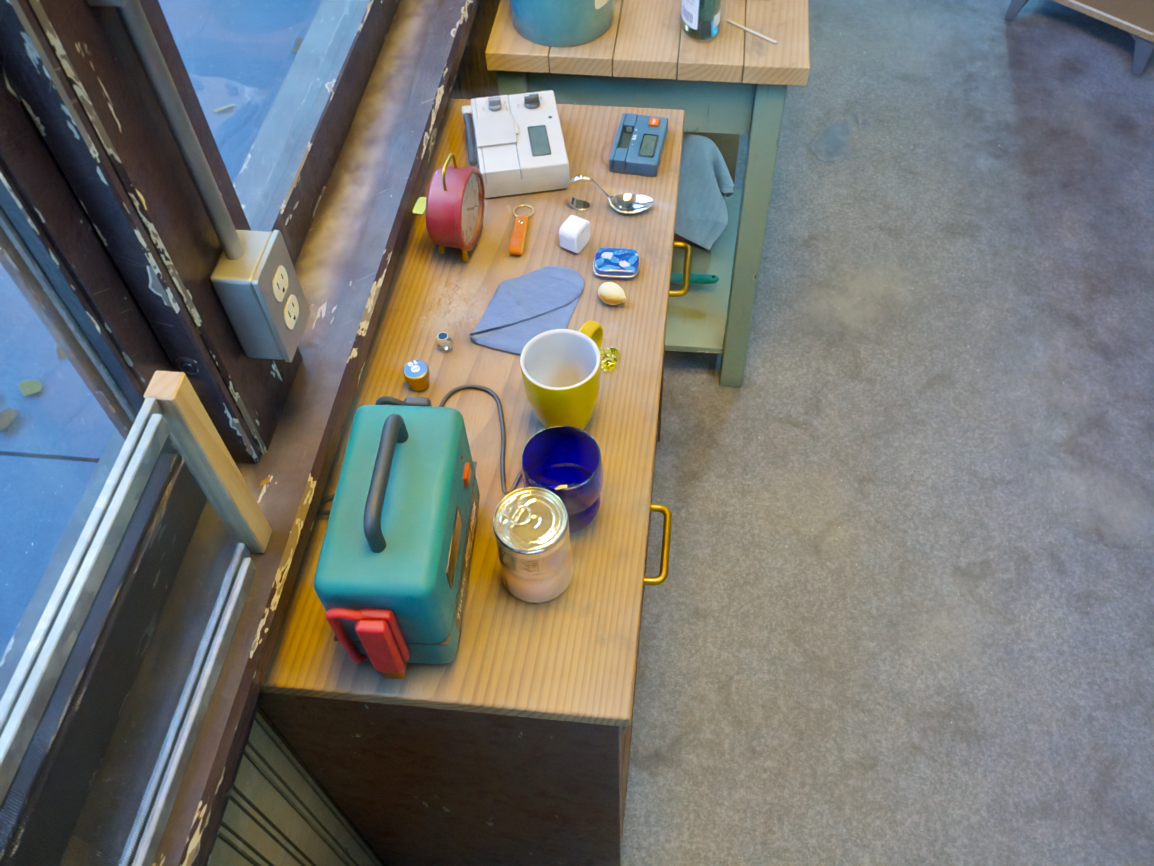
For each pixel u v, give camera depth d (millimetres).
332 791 1321
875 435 2187
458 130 1508
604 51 1621
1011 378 2273
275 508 1021
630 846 1693
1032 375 2276
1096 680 1849
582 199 1410
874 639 1905
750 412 2232
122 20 725
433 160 1468
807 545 2027
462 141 1492
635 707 1836
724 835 1700
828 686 1852
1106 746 1777
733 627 1925
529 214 1394
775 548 2026
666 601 1961
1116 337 2338
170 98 778
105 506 731
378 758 1184
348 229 1266
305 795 1262
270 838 1157
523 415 1186
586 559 1069
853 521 2059
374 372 1230
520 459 1148
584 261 1337
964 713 1817
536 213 1395
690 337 2208
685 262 1457
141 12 726
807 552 2019
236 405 994
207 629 893
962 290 2438
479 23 1907
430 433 964
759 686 1854
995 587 1964
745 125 1723
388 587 870
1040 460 2139
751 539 2039
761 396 2258
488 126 1427
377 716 1064
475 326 1272
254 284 898
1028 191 2644
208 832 854
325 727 1112
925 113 2849
